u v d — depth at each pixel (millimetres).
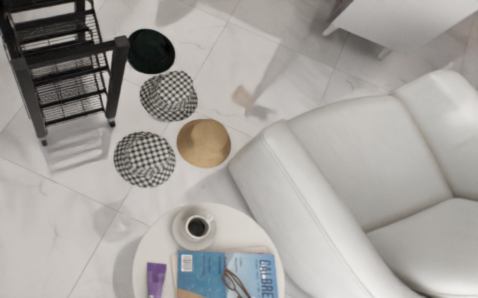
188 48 2269
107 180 1902
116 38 1340
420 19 2014
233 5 2440
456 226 1409
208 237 1307
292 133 1440
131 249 1793
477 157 1575
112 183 1899
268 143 1426
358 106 1719
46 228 1782
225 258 1287
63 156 1920
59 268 1725
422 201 1642
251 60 2293
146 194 1900
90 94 1706
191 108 2092
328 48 2402
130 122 2037
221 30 2351
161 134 2034
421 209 1634
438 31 2032
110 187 1891
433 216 1499
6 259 1713
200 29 2334
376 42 2244
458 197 1677
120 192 1887
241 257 1295
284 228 1548
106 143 1975
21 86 1356
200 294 1235
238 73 2246
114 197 1874
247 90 2208
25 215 1792
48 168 1888
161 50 2108
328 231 1294
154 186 1917
